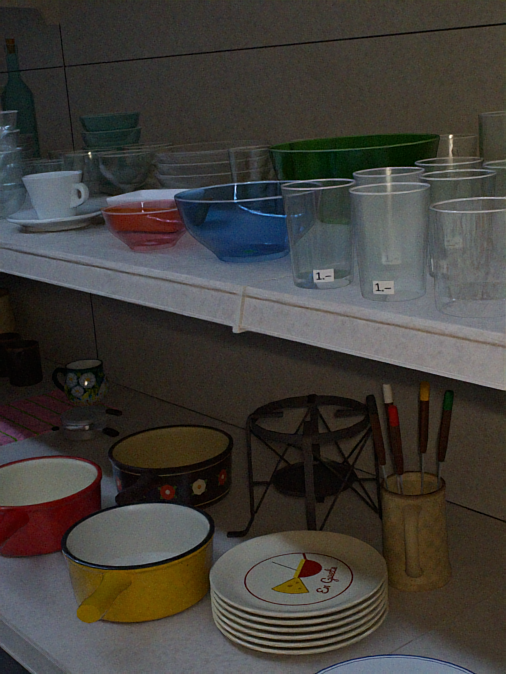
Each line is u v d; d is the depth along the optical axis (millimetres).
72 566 1384
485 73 1435
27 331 2768
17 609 1432
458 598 1374
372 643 1284
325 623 1241
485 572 1437
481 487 1608
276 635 1238
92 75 2236
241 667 1253
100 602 1251
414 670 1113
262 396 2004
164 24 1993
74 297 2519
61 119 2382
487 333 797
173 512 1524
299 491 1526
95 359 2299
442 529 1393
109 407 2266
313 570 1353
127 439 1818
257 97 1825
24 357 2462
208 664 1265
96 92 2239
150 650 1305
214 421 2136
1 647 1415
